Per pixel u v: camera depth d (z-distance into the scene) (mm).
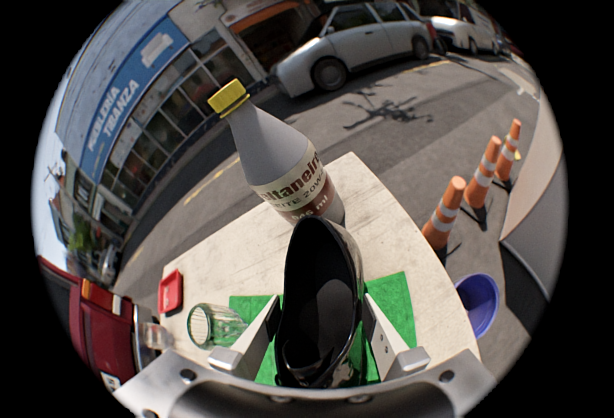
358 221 223
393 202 212
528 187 217
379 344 64
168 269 398
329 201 192
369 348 123
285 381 70
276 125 135
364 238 206
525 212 219
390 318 133
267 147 133
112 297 505
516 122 239
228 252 309
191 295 290
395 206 207
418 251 161
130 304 634
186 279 328
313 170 158
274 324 96
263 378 137
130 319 553
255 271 254
